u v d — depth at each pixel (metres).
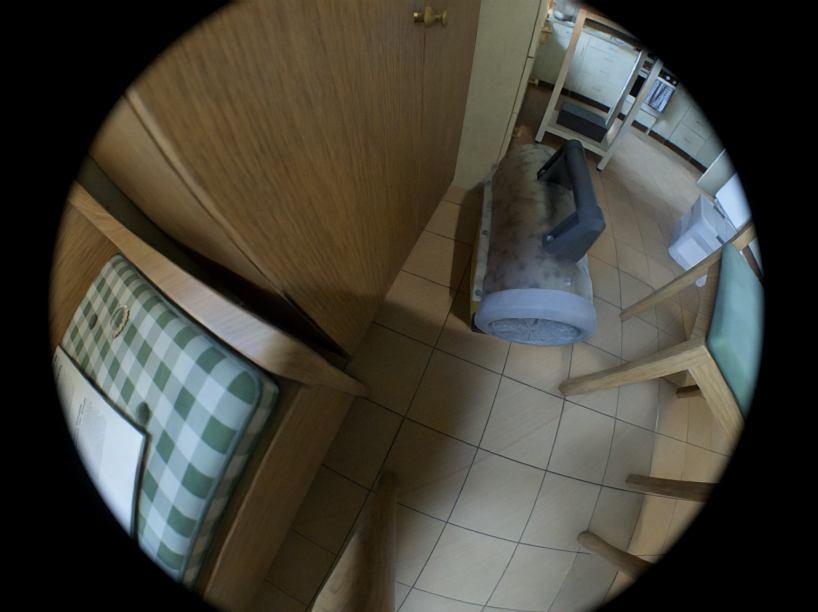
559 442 0.497
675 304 0.671
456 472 0.480
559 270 0.334
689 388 0.466
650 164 1.276
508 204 0.438
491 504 0.441
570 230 0.295
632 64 1.184
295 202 0.195
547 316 0.323
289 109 0.138
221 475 0.114
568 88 1.852
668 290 0.446
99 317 0.163
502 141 0.675
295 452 0.273
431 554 0.392
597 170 1.074
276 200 0.173
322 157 0.199
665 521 0.334
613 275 0.728
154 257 0.165
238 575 0.183
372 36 0.156
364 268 0.407
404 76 0.243
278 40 0.092
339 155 0.219
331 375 0.279
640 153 1.359
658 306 0.667
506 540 0.397
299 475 0.315
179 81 0.061
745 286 0.188
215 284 0.513
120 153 0.100
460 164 0.826
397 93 0.252
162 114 0.065
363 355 0.610
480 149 0.737
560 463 0.473
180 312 0.169
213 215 0.136
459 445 0.508
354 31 0.136
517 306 0.341
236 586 0.179
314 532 0.411
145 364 0.140
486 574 0.358
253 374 0.145
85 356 0.140
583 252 0.315
